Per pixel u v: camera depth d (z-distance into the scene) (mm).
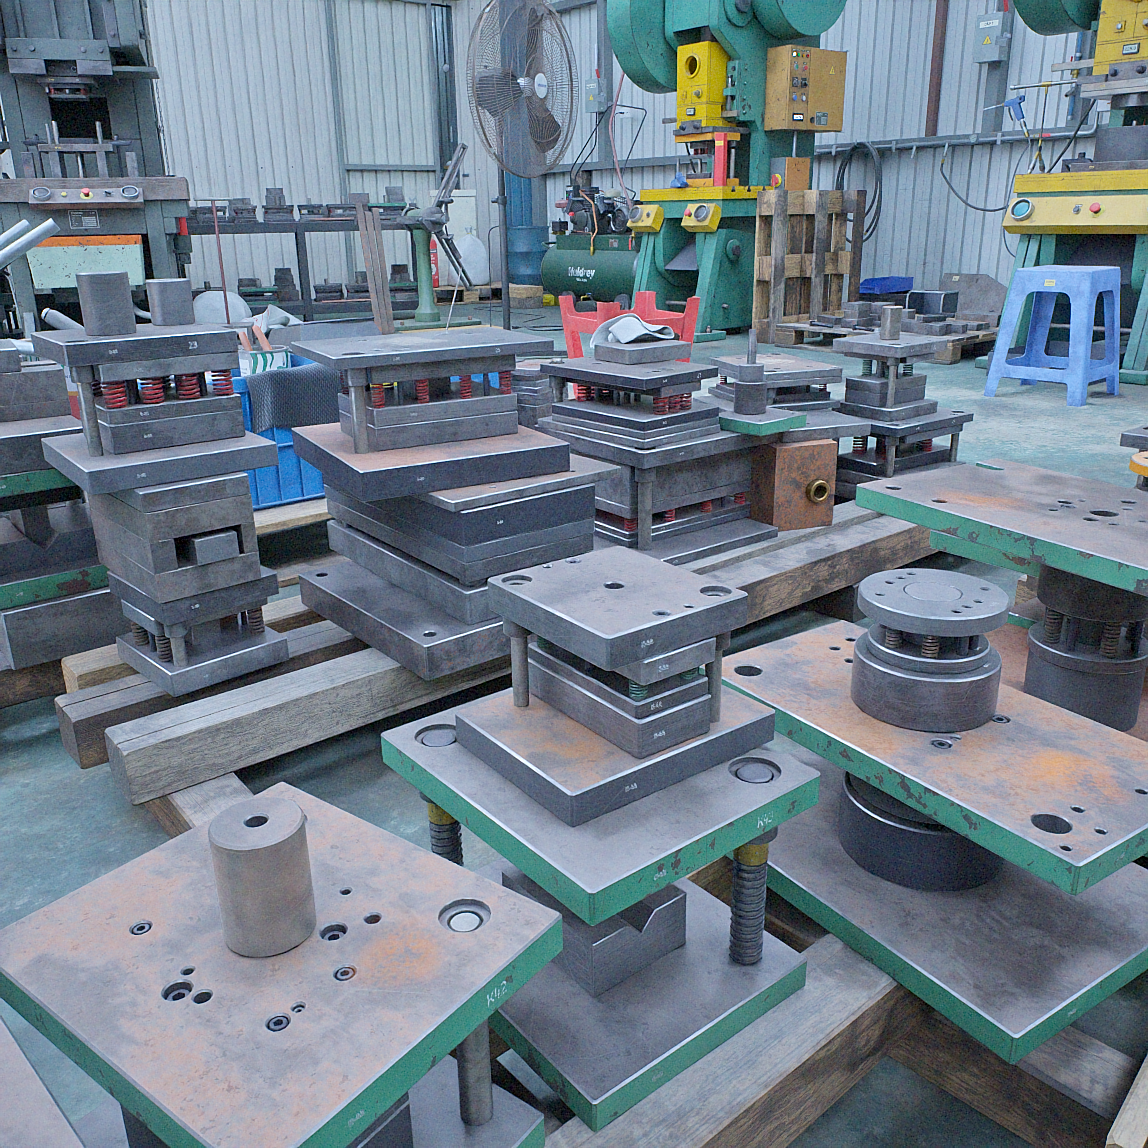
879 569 1804
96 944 562
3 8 5135
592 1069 657
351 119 8046
